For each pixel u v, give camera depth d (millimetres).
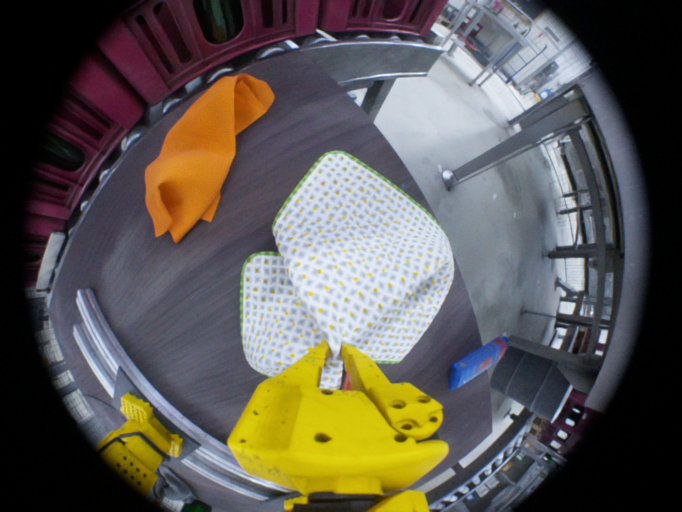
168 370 129
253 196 161
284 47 497
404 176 184
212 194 145
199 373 138
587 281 1959
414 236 166
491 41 1140
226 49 132
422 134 939
